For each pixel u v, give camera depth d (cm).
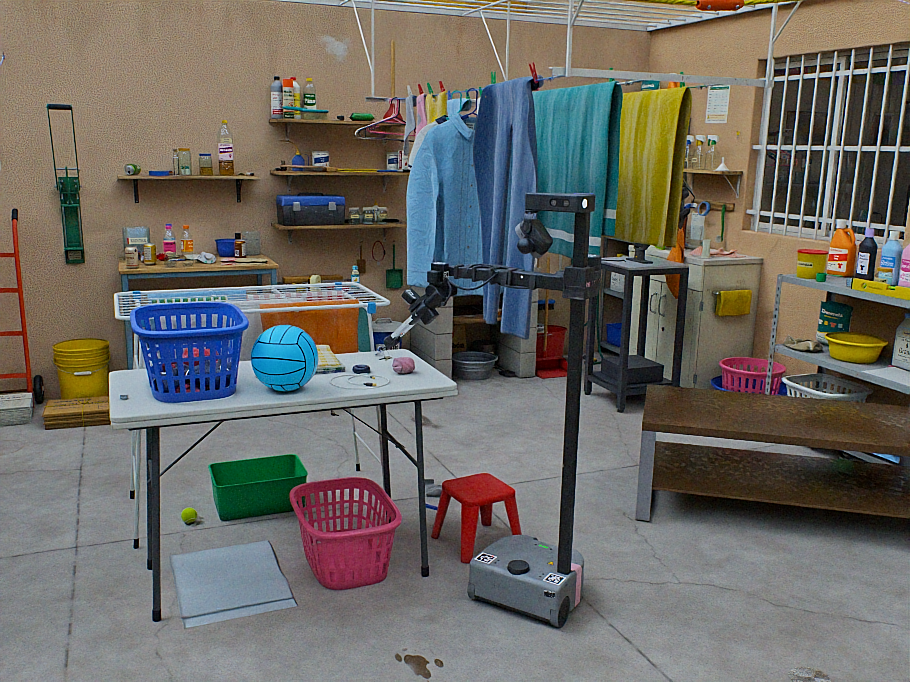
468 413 498.4
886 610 292.2
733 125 539.3
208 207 522.5
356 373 301.6
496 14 565.4
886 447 326.3
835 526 357.1
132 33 485.7
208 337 259.4
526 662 258.7
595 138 330.3
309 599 292.0
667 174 345.6
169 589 296.8
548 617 275.2
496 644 267.8
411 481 396.1
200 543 331.1
